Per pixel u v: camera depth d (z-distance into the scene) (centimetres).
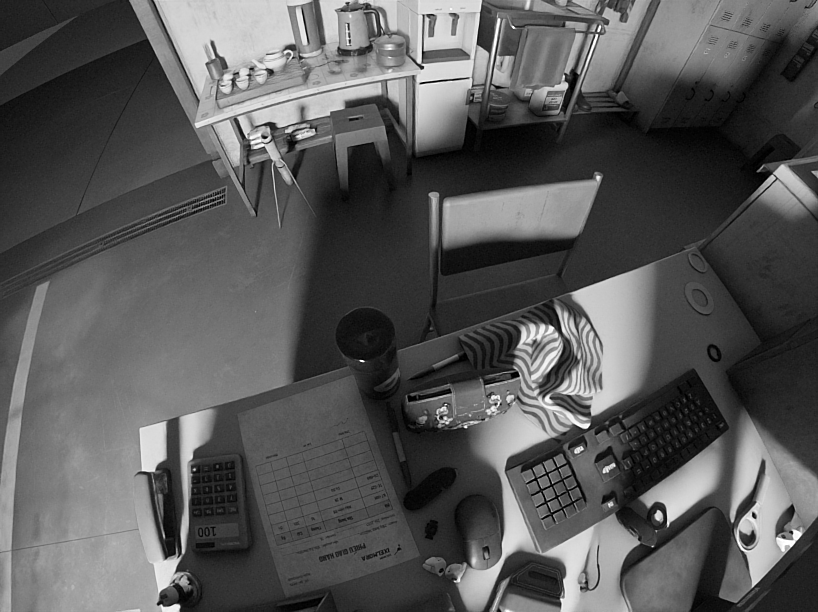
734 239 57.4
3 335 132.4
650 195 181.1
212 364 128.9
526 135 204.2
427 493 42.9
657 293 60.0
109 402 118.6
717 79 175.6
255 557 39.0
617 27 172.1
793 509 38.2
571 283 148.2
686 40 151.8
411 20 121.3
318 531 41.3
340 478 45.0
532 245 76.8
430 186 176.9
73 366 125.6
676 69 168.3
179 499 42.1
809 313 44.3
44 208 185.0
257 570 38.1
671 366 52.6
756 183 200.4
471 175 181.9
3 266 158.0
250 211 163.0
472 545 37.9
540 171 185.8
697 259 64.7
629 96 216.0
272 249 156.9
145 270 152.4
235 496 41.5
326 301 143.2
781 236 46.7
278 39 134.0
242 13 116.4
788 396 38.2
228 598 35.8
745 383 46.3
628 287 60.6
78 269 154.2
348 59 130.5
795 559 25.2
